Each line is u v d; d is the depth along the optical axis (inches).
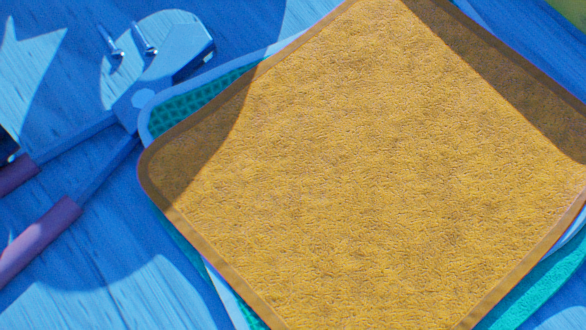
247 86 22.08
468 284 19.08
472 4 22.98
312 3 23.65
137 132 21.83
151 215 21.27
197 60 22.72
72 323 20.23
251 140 21.46
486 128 20.80
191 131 21.57
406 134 21.00
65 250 21.12
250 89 22.05
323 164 20.90
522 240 19.39
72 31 24.19
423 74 21.72
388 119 21.25
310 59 22.35
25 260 20.75
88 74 23.46
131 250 20.90
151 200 21.12
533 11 22.64
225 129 21.65
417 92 21.51
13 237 21.46
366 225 20.03
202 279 20.33
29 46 24.12
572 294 19.09
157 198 20.90
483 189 20.08
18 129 22.90
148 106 21.85
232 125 21.69
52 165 22.27
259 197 20.70
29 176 21.91
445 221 19.83
